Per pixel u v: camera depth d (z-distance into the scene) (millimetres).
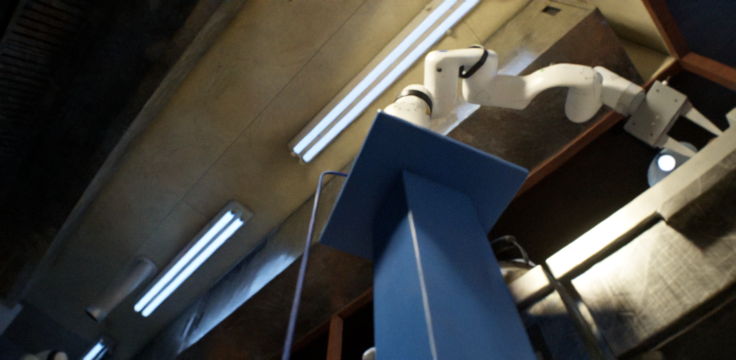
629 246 472
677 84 1966
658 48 1461
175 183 2307
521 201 2323
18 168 2183
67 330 2986
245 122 2120
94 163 1764
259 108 2082
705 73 1246
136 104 1628
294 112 2089
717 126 2069
